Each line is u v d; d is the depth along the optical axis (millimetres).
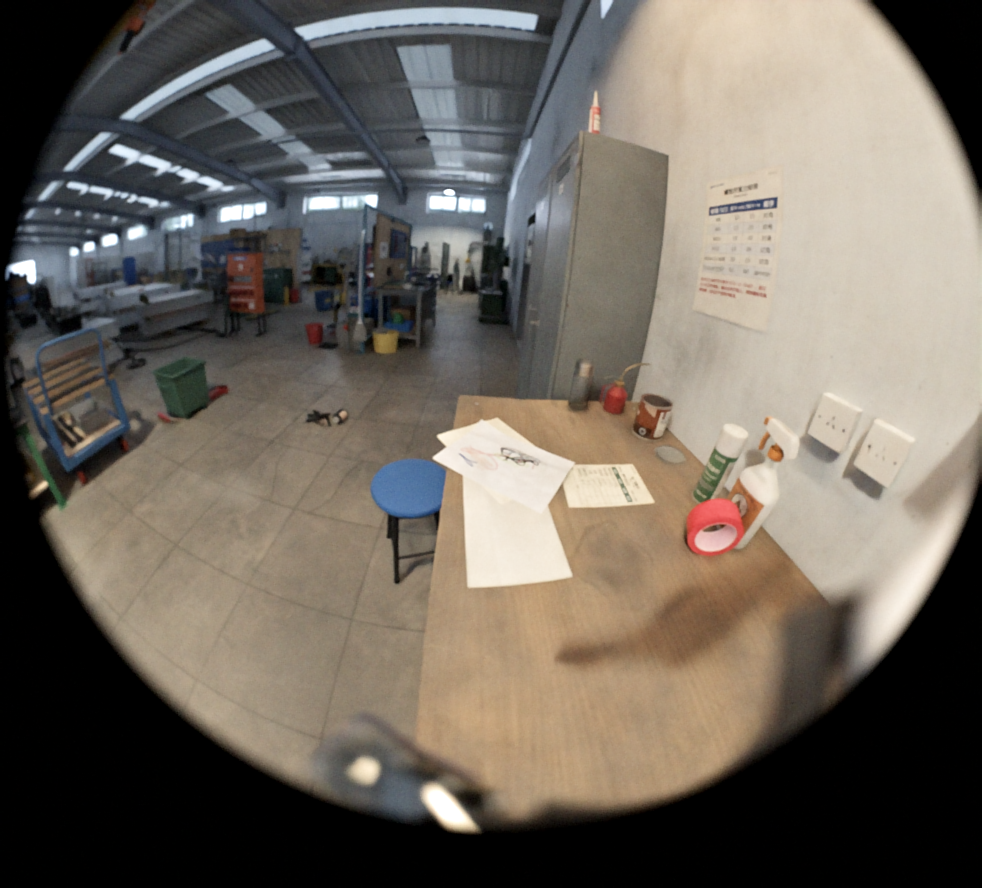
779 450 350
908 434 147
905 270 169
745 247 571
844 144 234
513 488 573
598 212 926
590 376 920
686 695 140
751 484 381
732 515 353
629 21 939
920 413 132
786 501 371
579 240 949
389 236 3957
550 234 1246
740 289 597
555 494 570
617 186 903
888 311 210
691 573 344
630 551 413
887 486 152
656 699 148
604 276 988
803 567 264
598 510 523
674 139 826
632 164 882
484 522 480
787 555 312
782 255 457
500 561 395
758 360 530
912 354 160
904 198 142
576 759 87
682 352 839
